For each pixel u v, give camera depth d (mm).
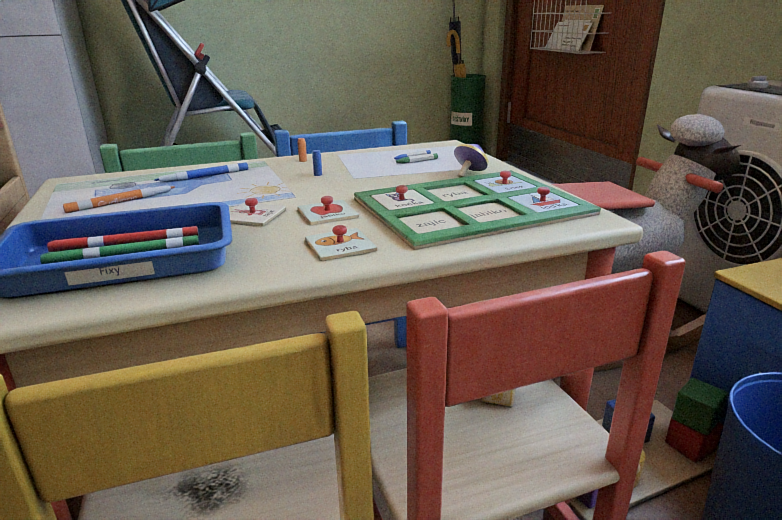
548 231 590
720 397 898
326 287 497
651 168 1228
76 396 343
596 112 2126
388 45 2566
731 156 1142
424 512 479
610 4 1972
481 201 660
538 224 602
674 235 1142
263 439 401
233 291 476
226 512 529
